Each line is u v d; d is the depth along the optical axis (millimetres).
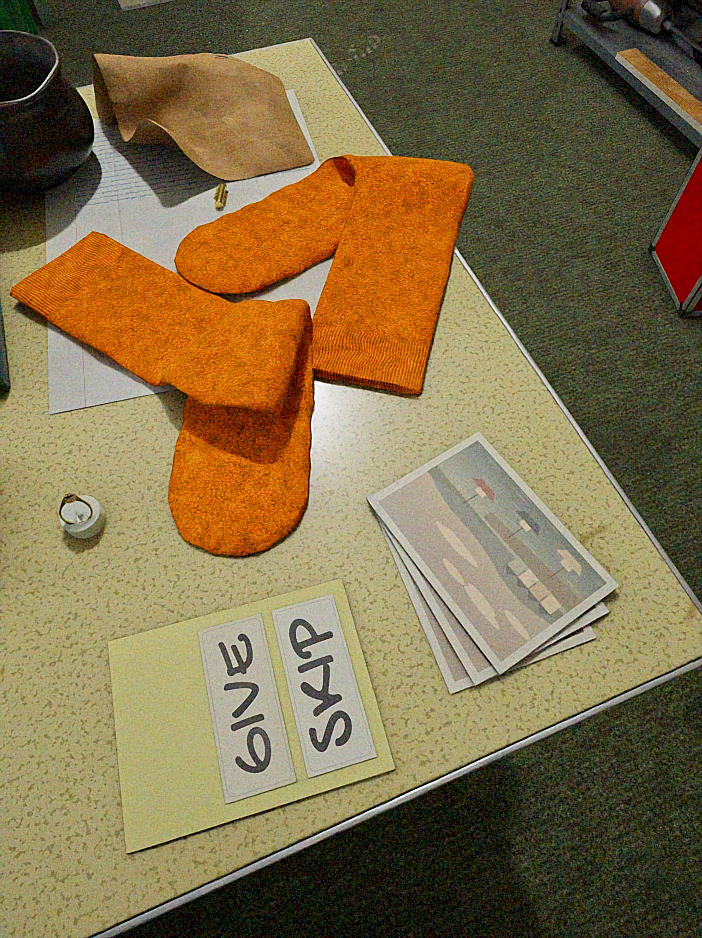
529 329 1442
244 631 349
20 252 501
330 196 517
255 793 309
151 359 436
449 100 1888
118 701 331
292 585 364
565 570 363
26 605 359
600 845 942
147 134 528
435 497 387
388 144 1783
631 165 1732
